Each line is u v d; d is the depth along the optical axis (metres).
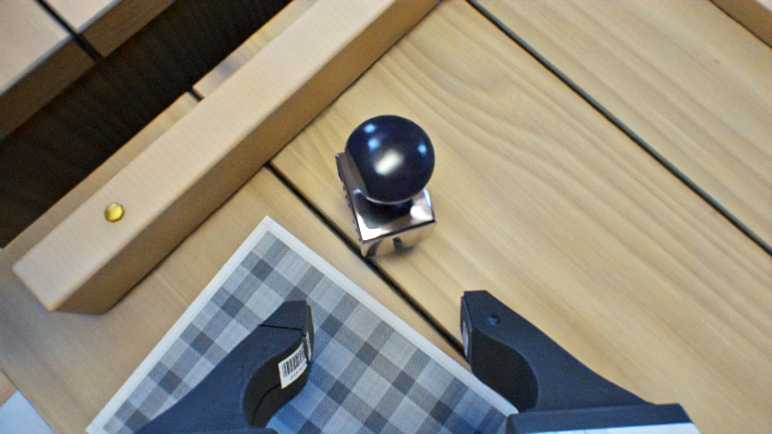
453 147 0.313
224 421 0.138
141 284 0.287
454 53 0.328
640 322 0.292
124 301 0.284
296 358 0.169
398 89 0.320
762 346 0.291
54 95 0.297
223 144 0.255
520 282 0.295
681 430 0.118
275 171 0.309
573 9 0.339
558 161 0.313
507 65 0.327
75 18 0.280
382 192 0.192
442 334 0.288
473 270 0.295
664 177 0.313
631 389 0.283
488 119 0.318
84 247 0.241
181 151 0.254
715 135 0.321
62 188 0.385
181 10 0.347
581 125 0.319
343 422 0.270
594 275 0.297
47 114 0.323
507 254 0.298
